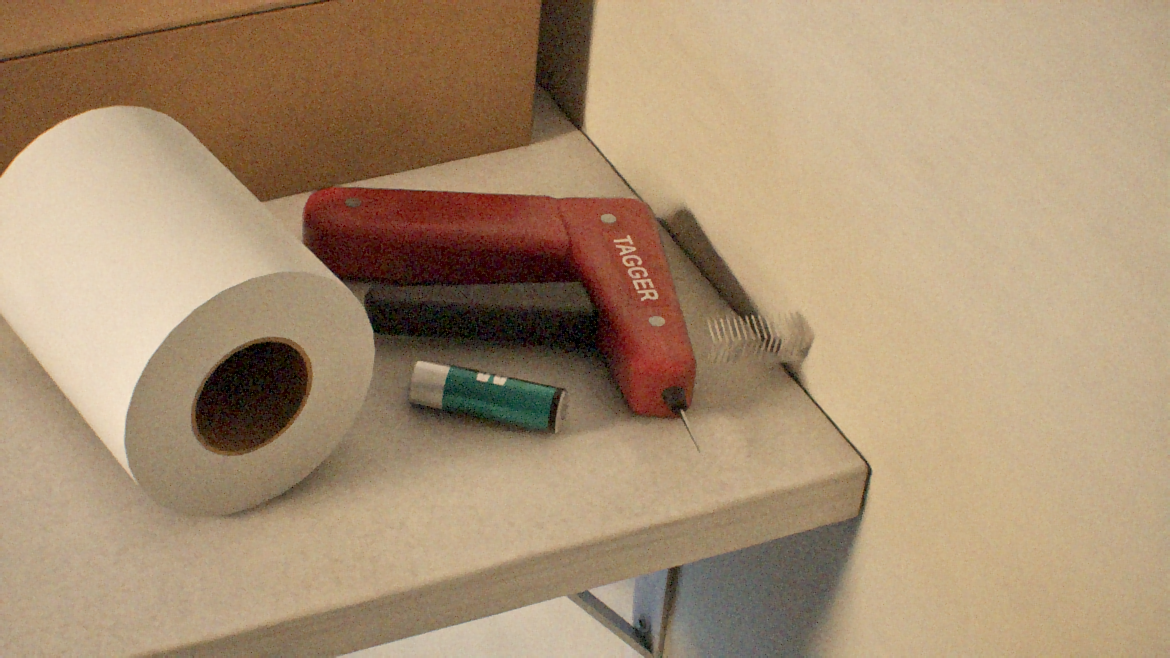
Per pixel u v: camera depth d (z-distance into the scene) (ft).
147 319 2.126
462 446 2.395
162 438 2.169
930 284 2.249
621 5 2.749
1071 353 2.055
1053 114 2.007
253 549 2.243
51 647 2.112
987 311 2.166
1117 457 2.021
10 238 2.288
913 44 2.189
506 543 2.279
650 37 2.696
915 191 2.240
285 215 2.712
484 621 3.636
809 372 2.509
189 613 2.164
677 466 2.395
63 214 2.246
